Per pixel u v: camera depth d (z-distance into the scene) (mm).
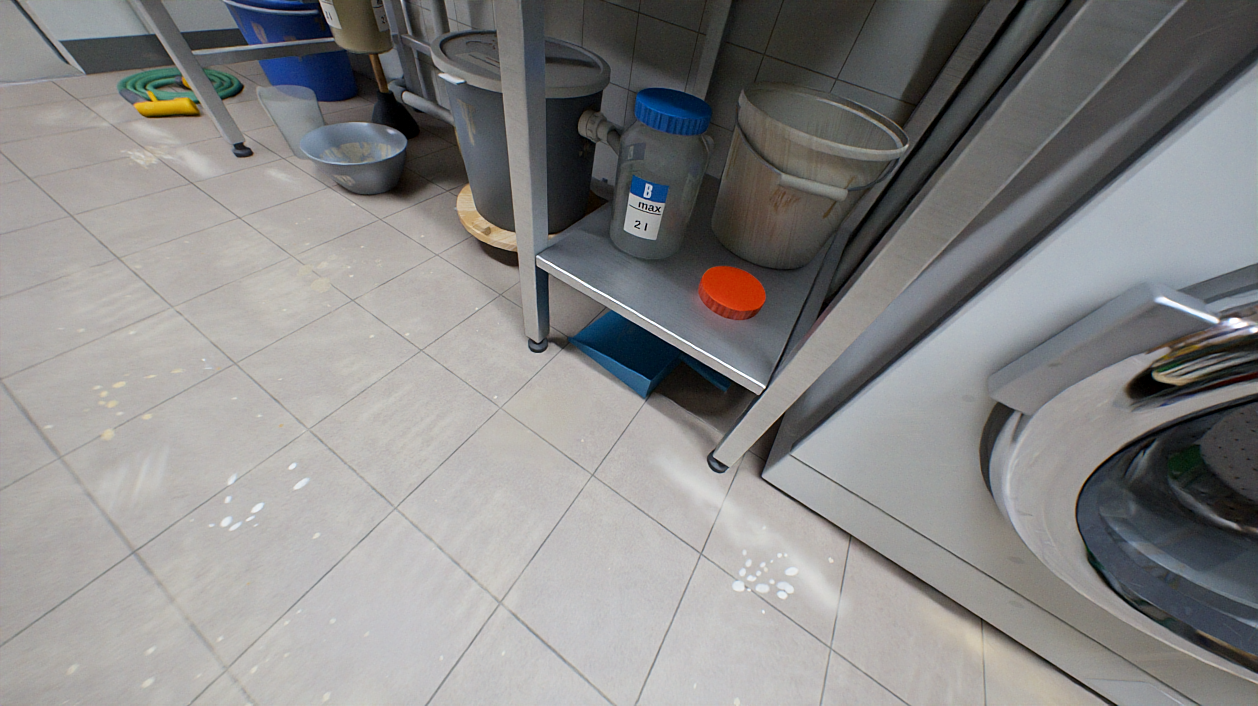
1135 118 244
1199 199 214
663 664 462
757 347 499
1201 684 405
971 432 374
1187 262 231
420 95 1288
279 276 753
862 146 591
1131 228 235
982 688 498
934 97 608
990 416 356
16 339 590
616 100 958
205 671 398
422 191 1018
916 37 617
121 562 443
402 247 864
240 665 405
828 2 648
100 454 509
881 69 662
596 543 536
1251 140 194
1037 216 287
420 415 615
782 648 491
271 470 530
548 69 665
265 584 451
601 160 1091
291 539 483
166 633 412
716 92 824
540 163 459
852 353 528
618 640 470
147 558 449
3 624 397
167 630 413
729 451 577
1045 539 347
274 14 1064
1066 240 254
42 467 490
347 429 582
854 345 540
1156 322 233
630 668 454
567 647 458
